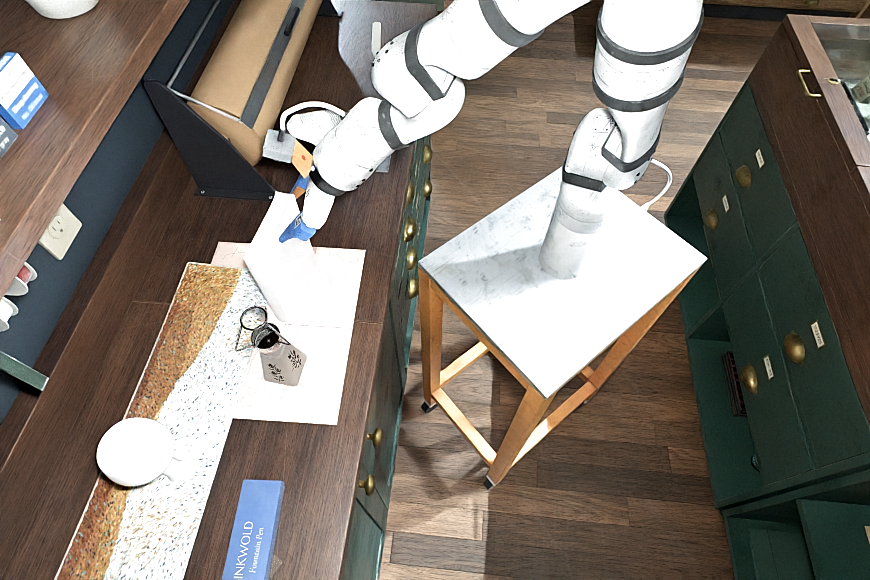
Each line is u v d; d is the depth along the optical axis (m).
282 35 1.008
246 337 0.852
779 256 1.269
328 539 0.694
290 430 0.772
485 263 0.963
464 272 0.952
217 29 1.162
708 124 2.446
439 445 1.644
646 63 0.479
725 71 2.660
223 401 0.794
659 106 0.557
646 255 0.974
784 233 1.258
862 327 0.991
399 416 1.532
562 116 2.470
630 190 2.222
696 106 2.514
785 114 1.295
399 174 1.049
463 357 1.582
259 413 0.785
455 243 0.987
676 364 1.796
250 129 0.883
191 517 0.707
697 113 2.488
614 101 0.547
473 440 1.448
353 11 1.357
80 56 0.509
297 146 0.651
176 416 0.781
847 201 1.059
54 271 0.756
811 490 1.117
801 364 1.151
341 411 0.788
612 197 0.786
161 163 0.939
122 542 0.690
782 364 1.221
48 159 0.434
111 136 0.850
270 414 0.784
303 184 0.760
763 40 2.804
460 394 1.734
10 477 0.668
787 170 1.267
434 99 0.535
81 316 0.771
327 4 1.316
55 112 0.465
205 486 0.728
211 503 0.717
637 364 1.795
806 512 1.139
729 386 1.624
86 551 0.684
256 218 0.986
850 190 1.053
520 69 2.659
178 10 0.582
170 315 0.873
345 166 0.625
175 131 0.892
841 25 1.308
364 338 0.853
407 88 0.530
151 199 0.915
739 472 1.500
